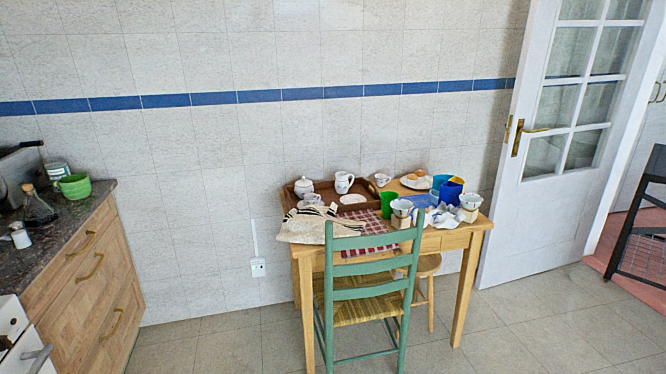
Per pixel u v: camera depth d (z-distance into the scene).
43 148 1.420
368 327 1.842
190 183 1.619
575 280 2.165
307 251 1.237
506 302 1.997
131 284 1.657
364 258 1.359
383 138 1.756
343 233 1.265
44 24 1.261
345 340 1.765
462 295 1.563
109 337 1.313
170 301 1.848
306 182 1.592
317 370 1.609
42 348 0.857
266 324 1.872
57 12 1.256
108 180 1.495
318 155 1.711
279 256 1.894
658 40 1.832
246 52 1.452
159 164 1.552
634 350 1.683
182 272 1.795
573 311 1.924
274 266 1.912
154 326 1.871
